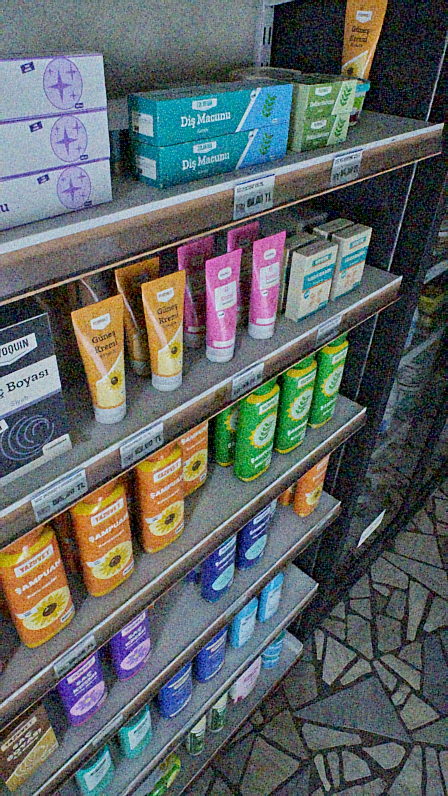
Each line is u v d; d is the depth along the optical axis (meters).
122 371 0.568
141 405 0.619
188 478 0.868
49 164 0.397
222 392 0.667
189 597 1.073
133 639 0.875
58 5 0.650
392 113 0.848
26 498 0.502
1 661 0.661
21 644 0.690
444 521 2.271
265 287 0.696
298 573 1.527
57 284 0.410
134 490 0.740
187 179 0.502
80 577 0.769
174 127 0.466
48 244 0.396
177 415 0.619
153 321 0.582
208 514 0.869
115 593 0.752
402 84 0.819
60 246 0.404
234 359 0.701
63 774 0.845
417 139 0.734
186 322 0.696
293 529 1.216
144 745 1.148
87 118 0.403
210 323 0.658
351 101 0.631
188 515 0.866
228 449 0.924
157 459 0.699
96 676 0.838
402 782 1.518
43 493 0.512
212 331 0.664
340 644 1.829
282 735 1.601
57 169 0.405
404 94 0.823
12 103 0.359
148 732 1.135
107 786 1.103
